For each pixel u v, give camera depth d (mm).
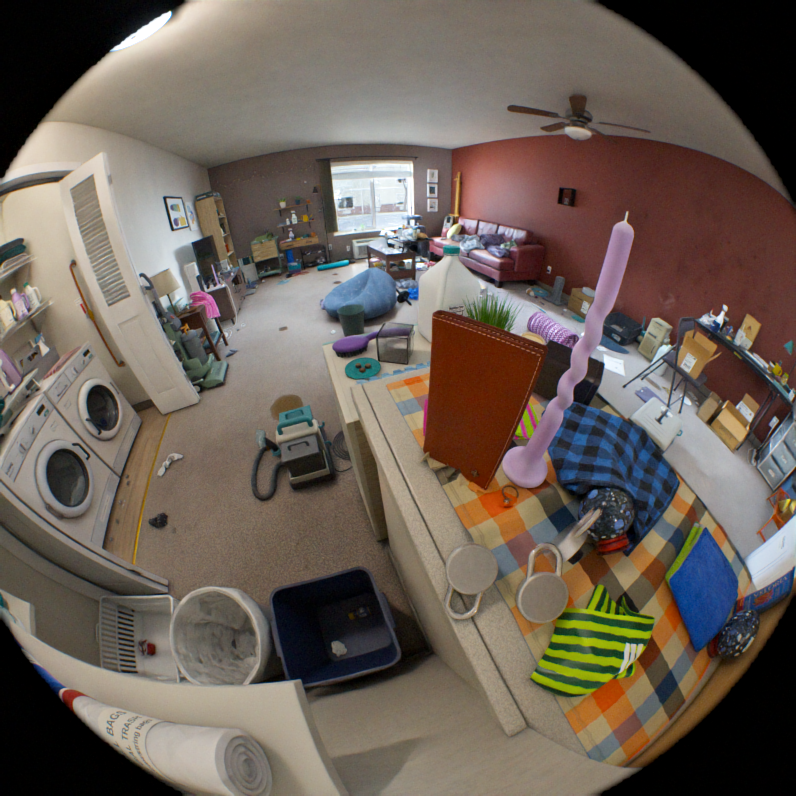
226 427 1619
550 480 283
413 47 774
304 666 517
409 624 798
